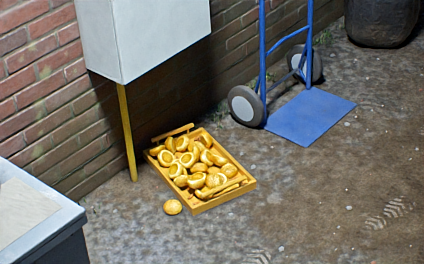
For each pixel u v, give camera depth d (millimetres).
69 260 2081
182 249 2825
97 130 3022
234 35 3511
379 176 3098
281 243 2821
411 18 3808
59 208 2044
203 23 2952
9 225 2001
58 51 2723
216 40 3412
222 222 2931
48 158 2867
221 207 3001
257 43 3673
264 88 3312
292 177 3125
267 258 2763
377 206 2953
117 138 3132
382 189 3032
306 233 2856
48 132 2826
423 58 3816
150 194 3090
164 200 3055
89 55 2791
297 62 3640
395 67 3763
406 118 3411
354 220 2898
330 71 3767
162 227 2928
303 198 3016
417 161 3162
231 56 3545
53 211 2036
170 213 2970
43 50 2665
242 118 3401
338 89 3633
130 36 2664
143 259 2795
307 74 3581
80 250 2102
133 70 2738
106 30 2640
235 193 3033
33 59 2644
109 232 2922
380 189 3033
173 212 2968
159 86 3219
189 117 3461
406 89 3599
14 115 2671
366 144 3275
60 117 2842
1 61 2544
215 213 2975
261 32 3148
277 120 3442
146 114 3219
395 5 3690
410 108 3472
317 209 2959
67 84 2814
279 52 3854
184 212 2990
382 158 3191
